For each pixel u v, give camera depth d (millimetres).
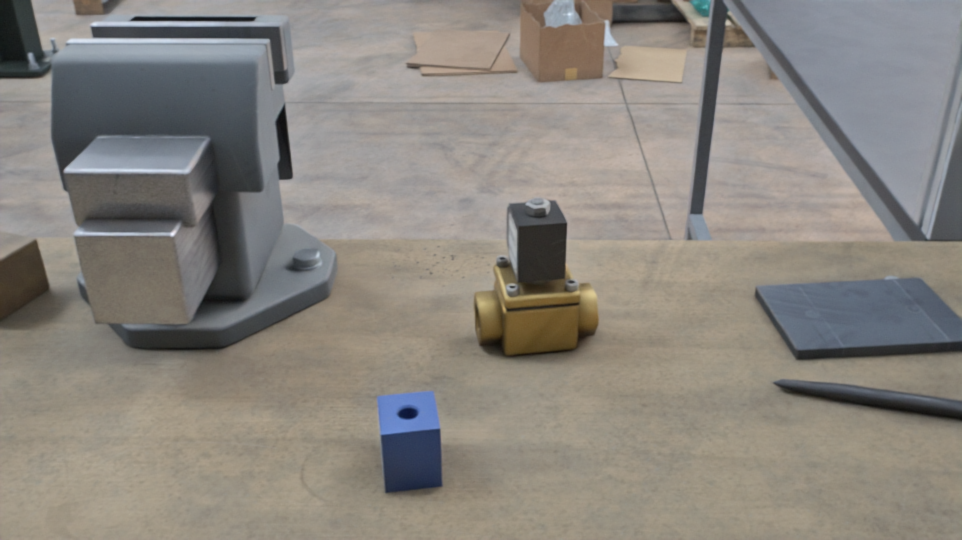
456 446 533
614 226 2753
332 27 4585
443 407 564
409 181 3027
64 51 581
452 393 576
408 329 637
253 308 630
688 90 3786
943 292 679
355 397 573
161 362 604
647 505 493
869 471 515
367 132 3394
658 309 659
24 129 3421
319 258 683
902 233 1032
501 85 3840
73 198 536
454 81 3883
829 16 1674
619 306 662
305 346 620
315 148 3265
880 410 561
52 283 690
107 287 543
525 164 3144
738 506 492
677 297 673
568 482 508
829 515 487
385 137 3352
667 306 662
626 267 710
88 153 550
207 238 588
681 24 4629
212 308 630
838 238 2687
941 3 1753
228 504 494
